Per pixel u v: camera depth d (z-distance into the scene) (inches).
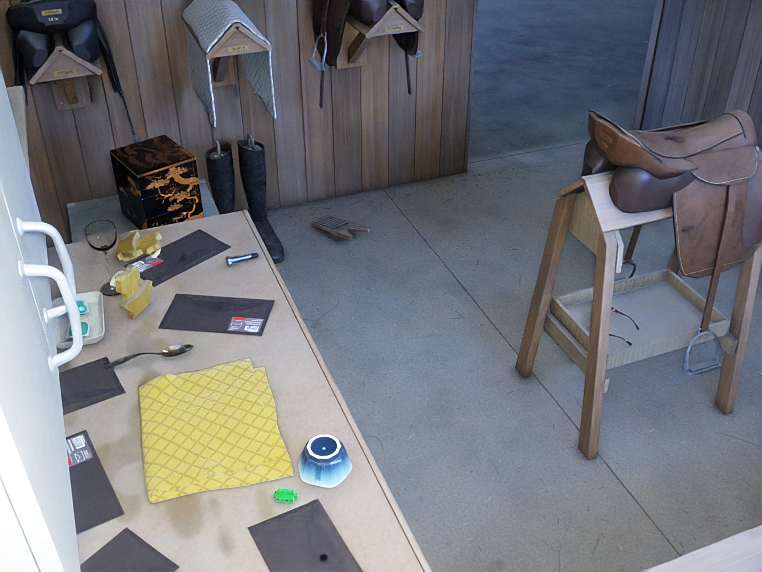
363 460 55.69
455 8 145.16
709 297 96.40
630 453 103.58
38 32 102.50
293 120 145.78
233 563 48.88
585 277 135.72
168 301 70.61
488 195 158.48
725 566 48.47
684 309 107.97
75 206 112.70
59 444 32.82
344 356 119.33
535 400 111.67
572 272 136.92
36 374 30.71
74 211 111.57
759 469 101.11
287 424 58.49
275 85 140.86
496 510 96.32
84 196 139.11
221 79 134.55
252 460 55.11
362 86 147.04
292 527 51.09
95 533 50.60
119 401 60.39
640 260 139.89
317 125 148.04
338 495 53.20
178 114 137.31
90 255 76.58
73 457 55.65
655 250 142.48
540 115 189.74
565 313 104.71
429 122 156.41
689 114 161.26
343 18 122.91
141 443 56.93
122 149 105.22
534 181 163.18
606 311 92.70
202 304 70.25
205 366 63.64
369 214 152.58
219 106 139.22
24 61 104.28
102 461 55.48
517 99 197.50
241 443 56.48
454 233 147.06
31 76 105.45
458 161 163.95
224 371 62.52
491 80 207.63
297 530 50.90
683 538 92.72
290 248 143.07
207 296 71.20
